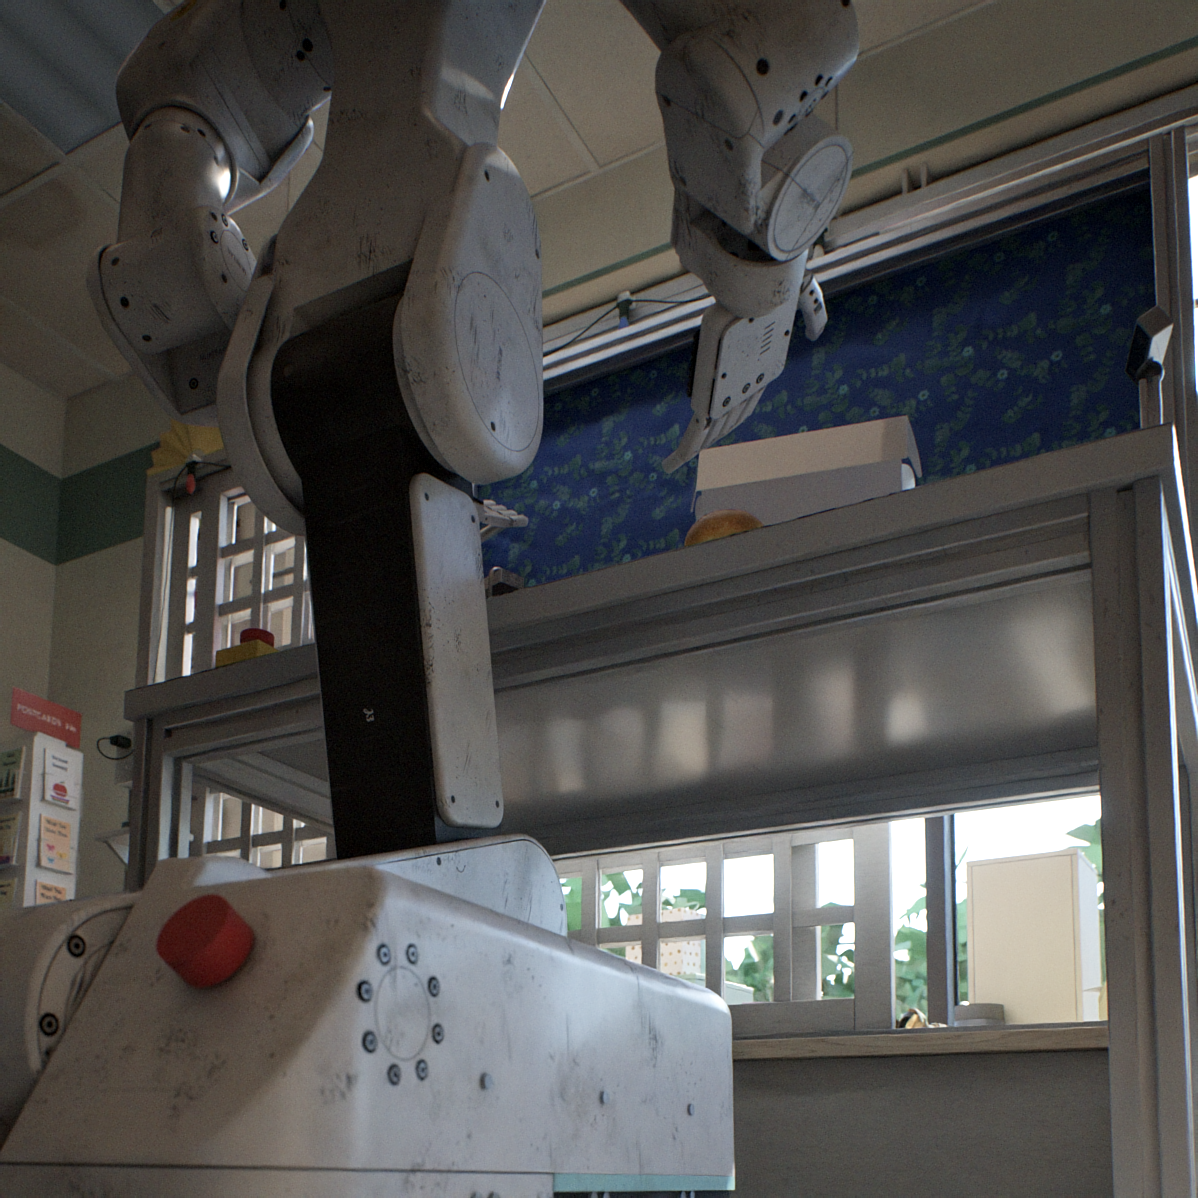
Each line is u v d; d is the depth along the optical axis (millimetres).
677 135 781
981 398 1668
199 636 2653
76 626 4258
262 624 2615
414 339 899
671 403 1914
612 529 1944
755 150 746
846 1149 1846
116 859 4026
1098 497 939
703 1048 858
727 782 1658
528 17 1083
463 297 913
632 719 1435
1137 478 925
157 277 1059
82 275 3790
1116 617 923
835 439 1322
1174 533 1002
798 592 1066
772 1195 1895
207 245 1040
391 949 545
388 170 991
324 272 1001
